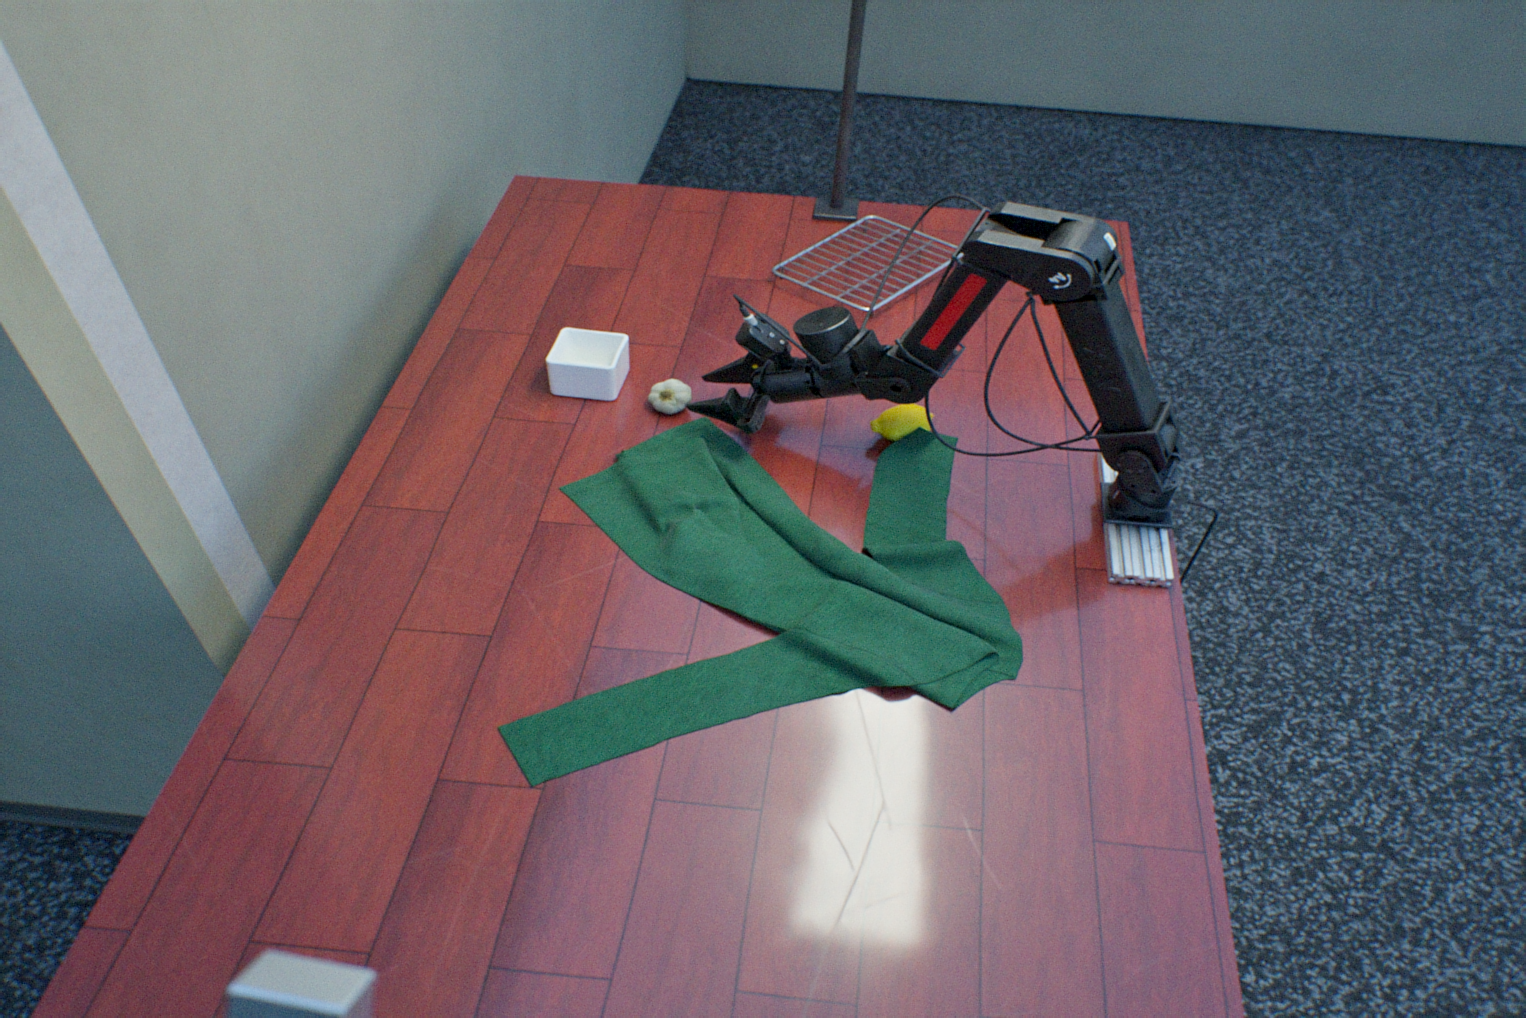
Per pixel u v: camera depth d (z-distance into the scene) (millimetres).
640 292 1686
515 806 1100
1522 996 1773
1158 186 3437
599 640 1241
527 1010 968
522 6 2133
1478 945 1827
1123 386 1227
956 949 1018
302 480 1561
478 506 1373
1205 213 3340
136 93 1104
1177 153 3582
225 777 1110
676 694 1193
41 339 1029
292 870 1047
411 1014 962
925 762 1150
